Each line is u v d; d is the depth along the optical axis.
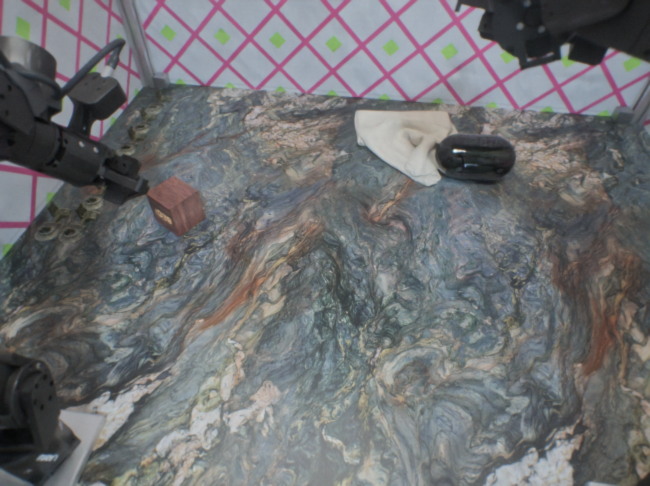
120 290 0.624
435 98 0.980
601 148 0.876
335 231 0.709
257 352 0.561
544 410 0.514
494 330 0.587
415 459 0.476
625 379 0.542
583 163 0.841
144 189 0.497
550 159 0.849
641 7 0.238
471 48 0.890
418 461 0.474
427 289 0.632
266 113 0.949
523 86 0.935
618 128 0.926
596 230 0.718
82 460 0.460
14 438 0.410
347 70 0.958
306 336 0.577
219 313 0.600
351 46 0.918
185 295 0.620
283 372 0.542
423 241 0.696
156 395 0.521
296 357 0.556
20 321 0.587
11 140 0.408
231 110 0.955
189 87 1.022
